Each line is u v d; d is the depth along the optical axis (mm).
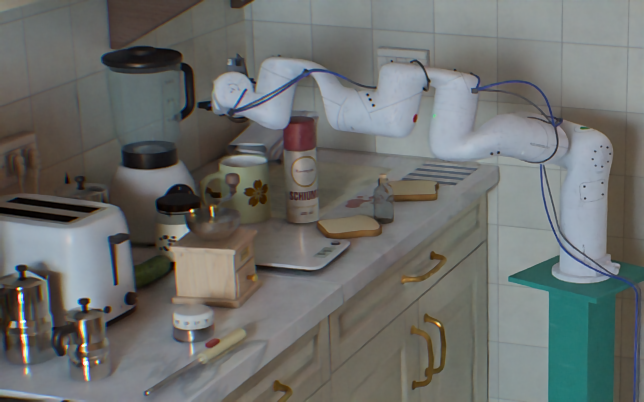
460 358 3688
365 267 3025
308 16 3738
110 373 2526
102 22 3223
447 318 3582
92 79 3211
